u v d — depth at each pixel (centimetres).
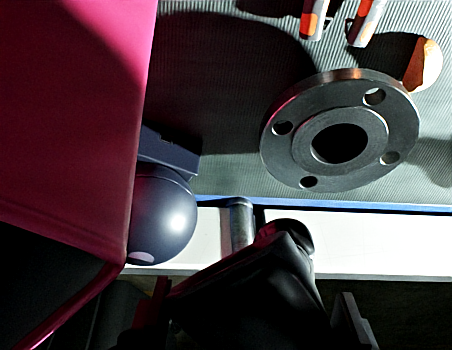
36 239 34.3
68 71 25.3
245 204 61.3
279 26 43.4
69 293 24.5
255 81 47.8
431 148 55.9
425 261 58.6
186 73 46.8
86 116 24.1
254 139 53.7
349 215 62.4
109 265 21.5
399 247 59.7
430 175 59.4
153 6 36.6
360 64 46.8
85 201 20.7
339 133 50.5
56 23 26.8
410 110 43.3
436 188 61.3
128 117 26.4
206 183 58.9
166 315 22.4
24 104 21.7
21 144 20.2
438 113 51.9
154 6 36.8
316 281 236.7
